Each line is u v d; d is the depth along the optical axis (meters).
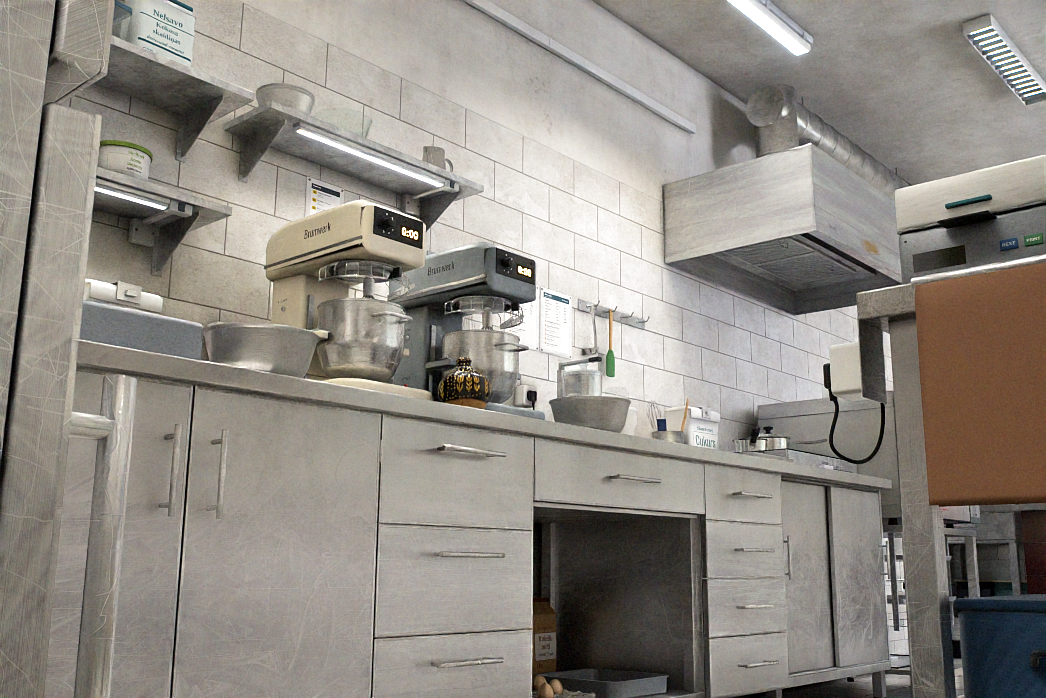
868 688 4.694
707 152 4.810
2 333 0.309
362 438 2.142
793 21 4.378
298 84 2.998
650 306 4.256
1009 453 1.128
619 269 4.121
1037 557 5.461
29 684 0.303
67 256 0.330
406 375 2.856
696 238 4.294
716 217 4.245
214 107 2.587
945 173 6.056
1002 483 1.127
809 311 5.205
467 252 2.744
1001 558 6.203
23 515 0.308
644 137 4.407
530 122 3.817
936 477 1.176
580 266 3.925
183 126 2.681
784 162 4.073
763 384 4.910
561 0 4.077
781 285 5.180
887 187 5.608
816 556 3.731
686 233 4.333
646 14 4.346
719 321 4.675
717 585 3.110
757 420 4.818
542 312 3.708
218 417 1.890
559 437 2.587
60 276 0.327
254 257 2.800
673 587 3.143
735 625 3.157
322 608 2.007
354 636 2.057
